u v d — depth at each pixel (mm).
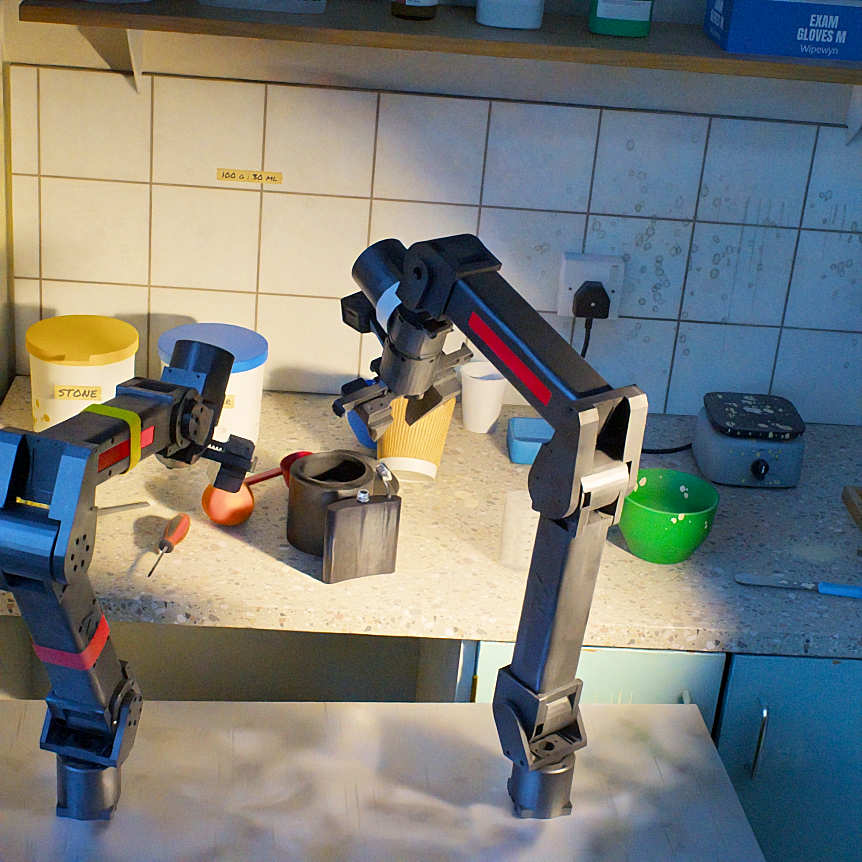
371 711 1783
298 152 2240
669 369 2396
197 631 2534
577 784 1695
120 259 2294
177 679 2569
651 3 2065
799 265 2337
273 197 2265
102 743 1580
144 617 1844
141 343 2347
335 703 1791
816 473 2286
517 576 1954
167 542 1915
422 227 2291
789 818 2001
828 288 2353
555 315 2354
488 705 1812
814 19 2036
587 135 2246
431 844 1588
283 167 2248
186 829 1578
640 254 2320
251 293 2322
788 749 1957
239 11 2020
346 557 1897
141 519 2004
